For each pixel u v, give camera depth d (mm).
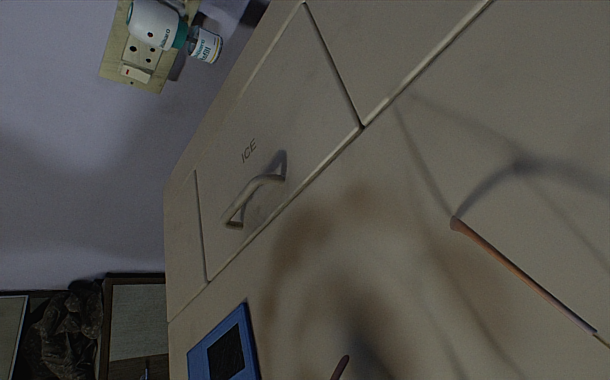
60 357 923
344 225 241
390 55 232
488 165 170
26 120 566
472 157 177
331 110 273
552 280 143
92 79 536
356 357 216
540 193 151
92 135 623
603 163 136
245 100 396
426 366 180
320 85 289
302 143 297
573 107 146
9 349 911
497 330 156
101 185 734
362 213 230
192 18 467
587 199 138
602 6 145
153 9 396
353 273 228
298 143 301
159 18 400
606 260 131
